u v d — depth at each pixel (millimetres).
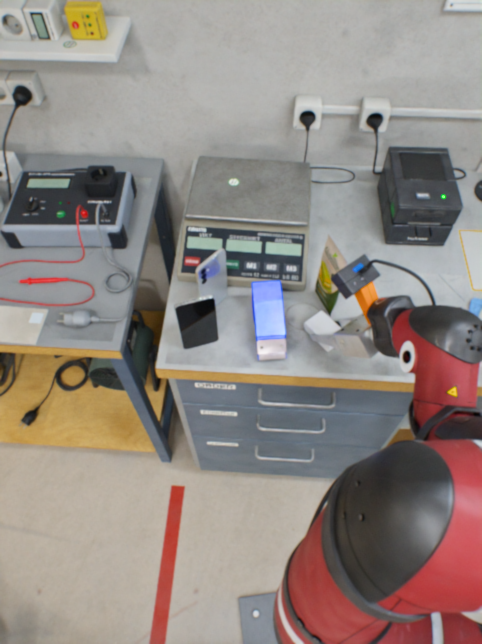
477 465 290
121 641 1504
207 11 1024
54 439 1707
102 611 1548
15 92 1141
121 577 1599
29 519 1698
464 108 1169
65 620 1536
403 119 1205
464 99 1150
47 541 1659
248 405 1165
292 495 1733
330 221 1219
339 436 1303
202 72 1138
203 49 1092
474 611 286
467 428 547
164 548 1644
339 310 1076
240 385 1072
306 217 1091
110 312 1079
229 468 1637
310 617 424
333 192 1274
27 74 1153
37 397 1793
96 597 1569
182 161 1361
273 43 1070
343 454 1430
